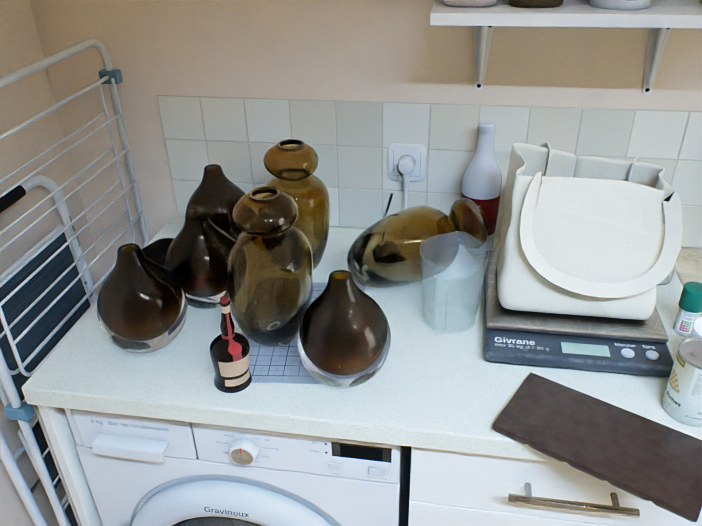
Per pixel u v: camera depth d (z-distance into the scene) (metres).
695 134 1.267
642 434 0.917
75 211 1.574
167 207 1.566
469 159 1.371
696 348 0.940
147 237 1.579
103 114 1.390
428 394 1.022
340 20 1.272
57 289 1.432
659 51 1.194
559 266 1.067
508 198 1.158
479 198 1.313
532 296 1.096
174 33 1.340
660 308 1.207
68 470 1.184
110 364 1.102
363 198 1.461
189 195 1.533
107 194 1.576
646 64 1.219
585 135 1.304
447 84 1.302
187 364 1.098
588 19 0.978
